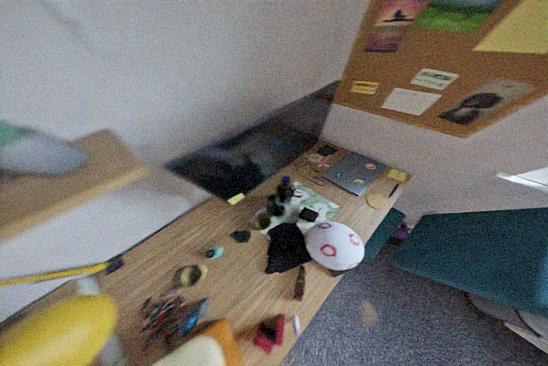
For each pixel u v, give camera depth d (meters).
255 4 0.307
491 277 0.360
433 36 0.385
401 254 0.617
